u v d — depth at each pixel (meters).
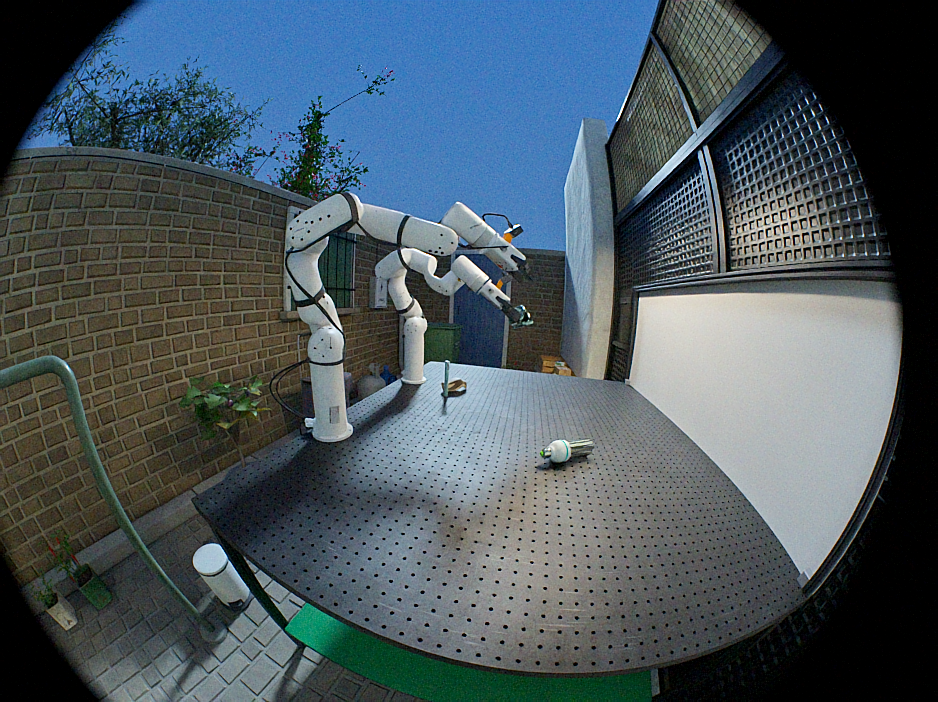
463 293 4.295
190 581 0.647
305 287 0.619
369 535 0.400
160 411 1.006
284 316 1.882
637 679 0.252
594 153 1.714
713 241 0.604
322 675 0.469
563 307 3.866
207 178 1.011
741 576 0.146
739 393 0.431
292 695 0.344
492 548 0.378
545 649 0.189
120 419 0.747
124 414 0.770
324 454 0.645
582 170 2.092
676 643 0.118
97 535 0.419
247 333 1.628
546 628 0.220
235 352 1.543
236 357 1.568
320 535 0.383
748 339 0.398
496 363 4.362
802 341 0.188
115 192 0.476
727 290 0.485
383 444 0.721
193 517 1.049
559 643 0.192
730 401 0.470
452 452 0.694
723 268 0.572
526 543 0.383
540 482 0.555
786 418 0.231
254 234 1.515
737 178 0.360
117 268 0.649
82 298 0.473
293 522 0.400
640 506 0.421
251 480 0.490
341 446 0.692
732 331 0.474
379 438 0.753
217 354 1.403
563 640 0.195
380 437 0.759
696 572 0.214
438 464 0.636
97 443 0.578
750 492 0.301
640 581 0.250
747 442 0.364
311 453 0.641
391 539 0.396
